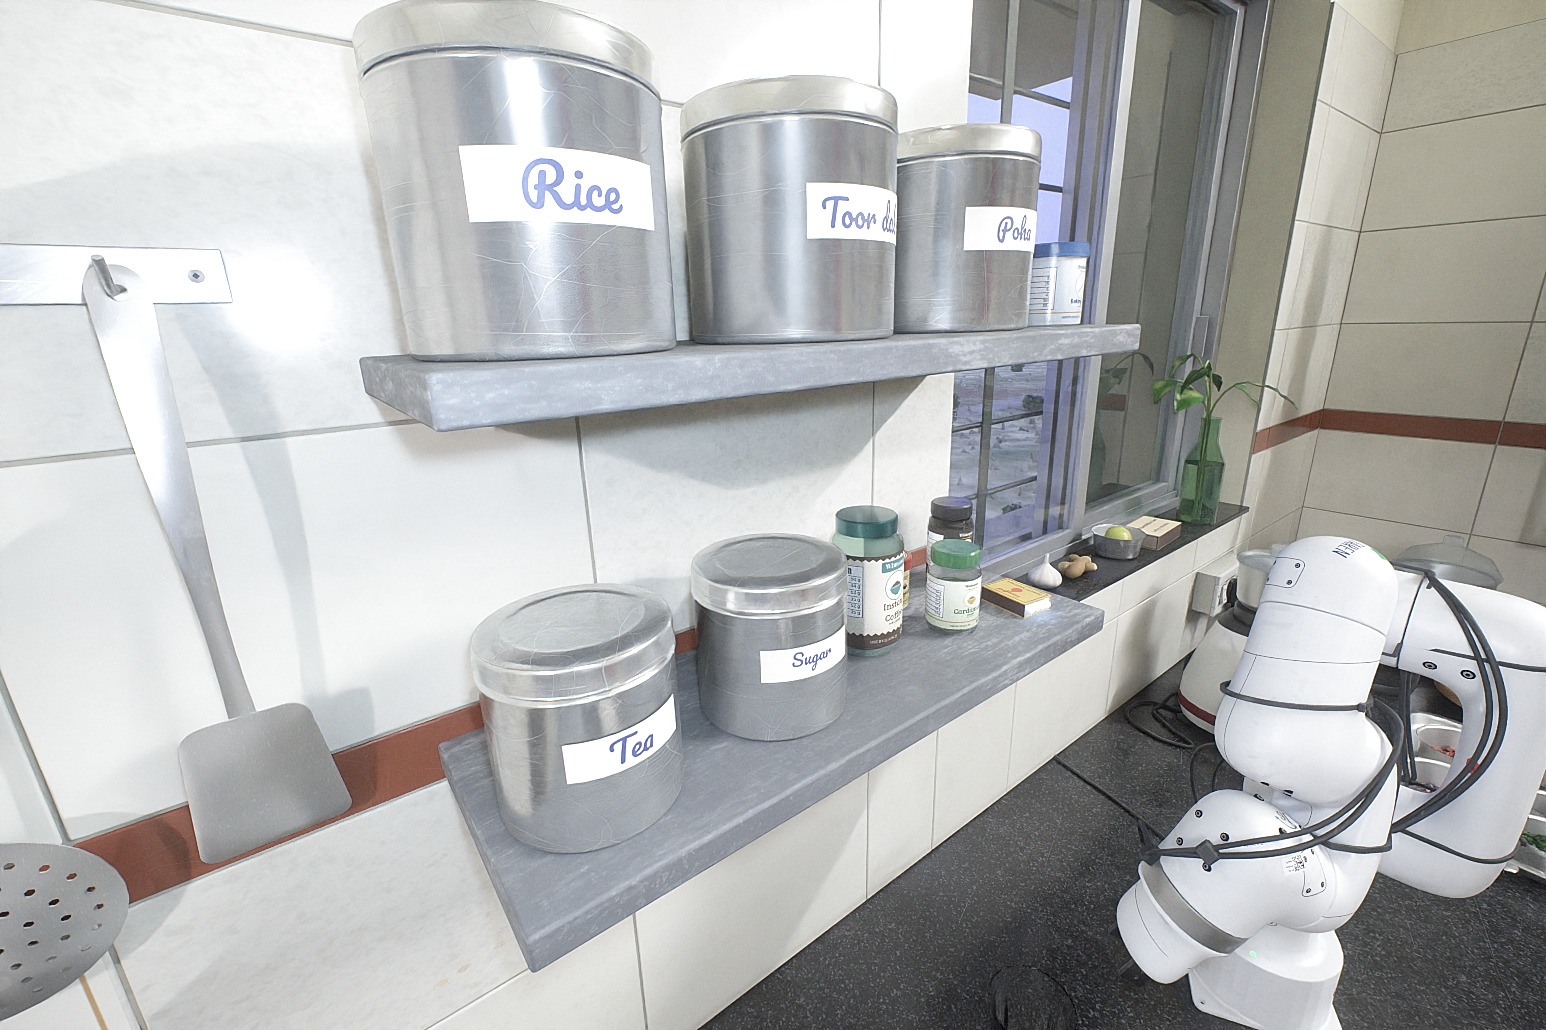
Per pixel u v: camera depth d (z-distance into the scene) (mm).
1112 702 1166
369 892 441
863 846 785
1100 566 1079
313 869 416
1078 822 929
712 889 642
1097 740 1103
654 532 518
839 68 533
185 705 359
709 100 347
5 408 297
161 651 348
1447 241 1374
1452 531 1455
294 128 337
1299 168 1205
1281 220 1240
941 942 758
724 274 369
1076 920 780
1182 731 1120
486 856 355
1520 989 687
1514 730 483
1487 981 696
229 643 339
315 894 420
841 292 364
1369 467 1544
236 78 320
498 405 246
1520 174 1280
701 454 530
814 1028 671
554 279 272
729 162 349
